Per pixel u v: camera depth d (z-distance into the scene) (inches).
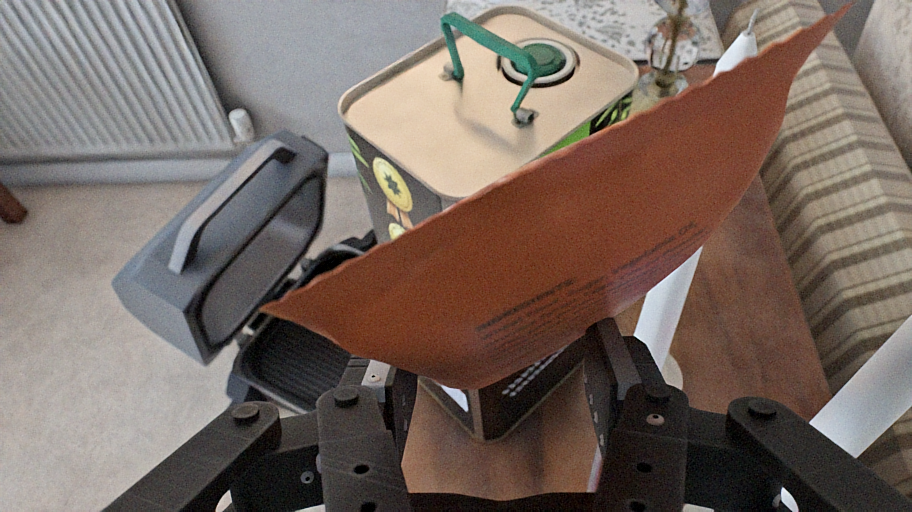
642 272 4.15
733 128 3.44
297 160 48.86
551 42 13.23
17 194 73.52
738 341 20.69
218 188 46.51
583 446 18.93
